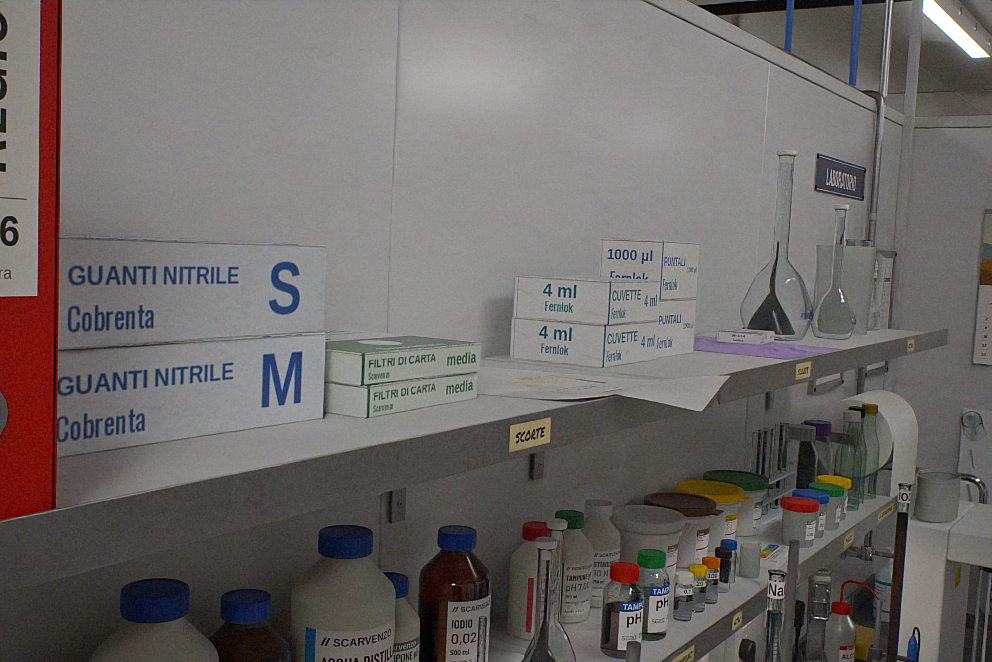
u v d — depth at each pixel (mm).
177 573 956
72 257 637
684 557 1669
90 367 659
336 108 1077
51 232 488
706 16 1801
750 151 2032
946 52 6117
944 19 4892
